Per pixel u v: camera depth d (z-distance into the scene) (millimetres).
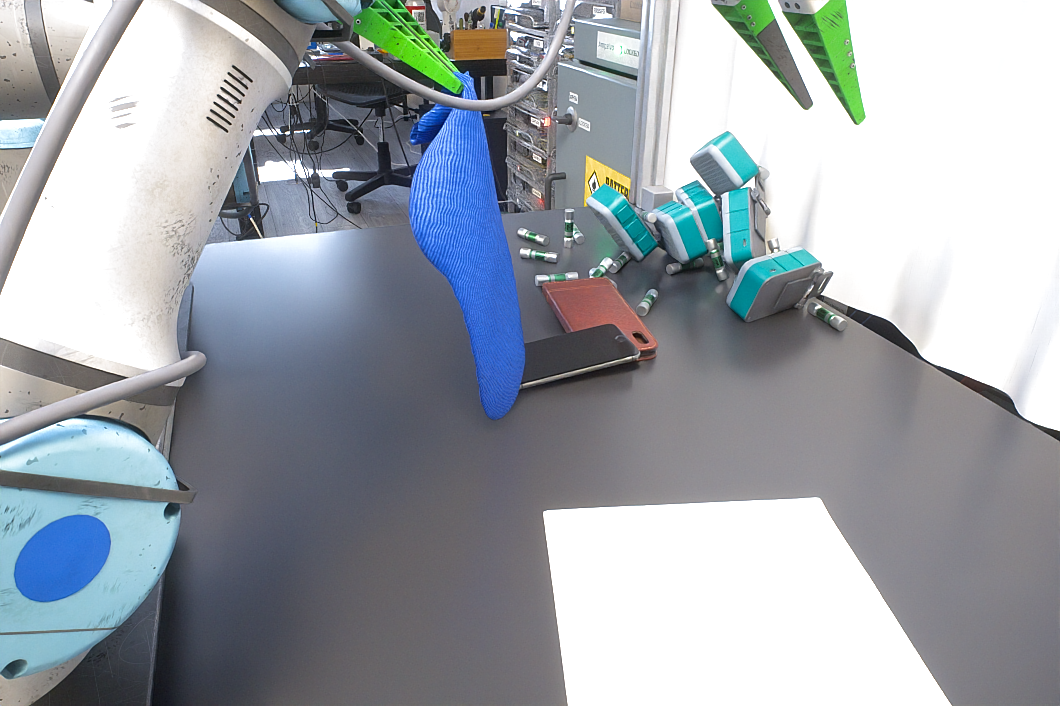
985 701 420
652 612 474
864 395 712
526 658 443
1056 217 646
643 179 1209
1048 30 616
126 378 260
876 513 561
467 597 485
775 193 992
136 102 259
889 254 836
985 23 684
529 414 678
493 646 450
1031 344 680
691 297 912
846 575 503
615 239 1032
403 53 515
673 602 481
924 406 695
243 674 432
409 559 514
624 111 1400
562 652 446
